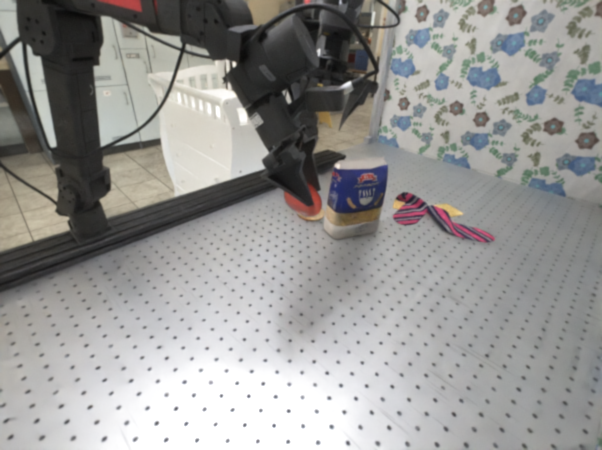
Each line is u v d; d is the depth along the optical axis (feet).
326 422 1.301
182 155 6.736
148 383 1.407
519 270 2.203
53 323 1.655
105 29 9.229
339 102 1.270
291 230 2.503
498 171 3.601
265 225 2.548
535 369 1.552
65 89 1.554
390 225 2.633
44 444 1.191
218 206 2.695
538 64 3.029
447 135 3.849
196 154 6.191
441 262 2.240
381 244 2.395
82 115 1.672
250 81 1.288
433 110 3.859
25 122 10.100
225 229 2.474
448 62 3.558
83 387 1.379
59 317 1.689
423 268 2.175
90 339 1.584
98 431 1.236
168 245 2.267
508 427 1.316
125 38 9.634
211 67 7.042
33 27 1.371
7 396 1.332
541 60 3.004
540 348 1.658
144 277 1.978
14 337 1.574
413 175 3.567
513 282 2.093
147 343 1.579
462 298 1.945
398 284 2.027
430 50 3.642
